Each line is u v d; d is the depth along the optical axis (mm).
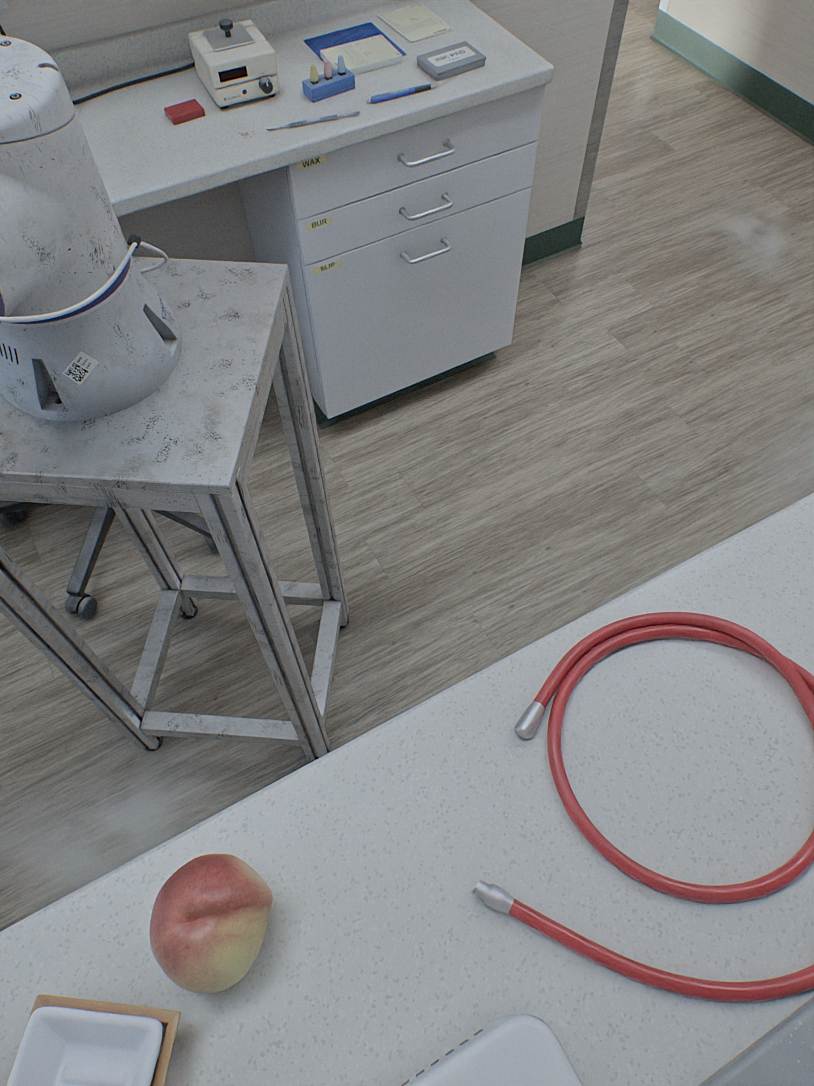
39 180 616
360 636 1677
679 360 2137
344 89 1386
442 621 1696
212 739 1445
